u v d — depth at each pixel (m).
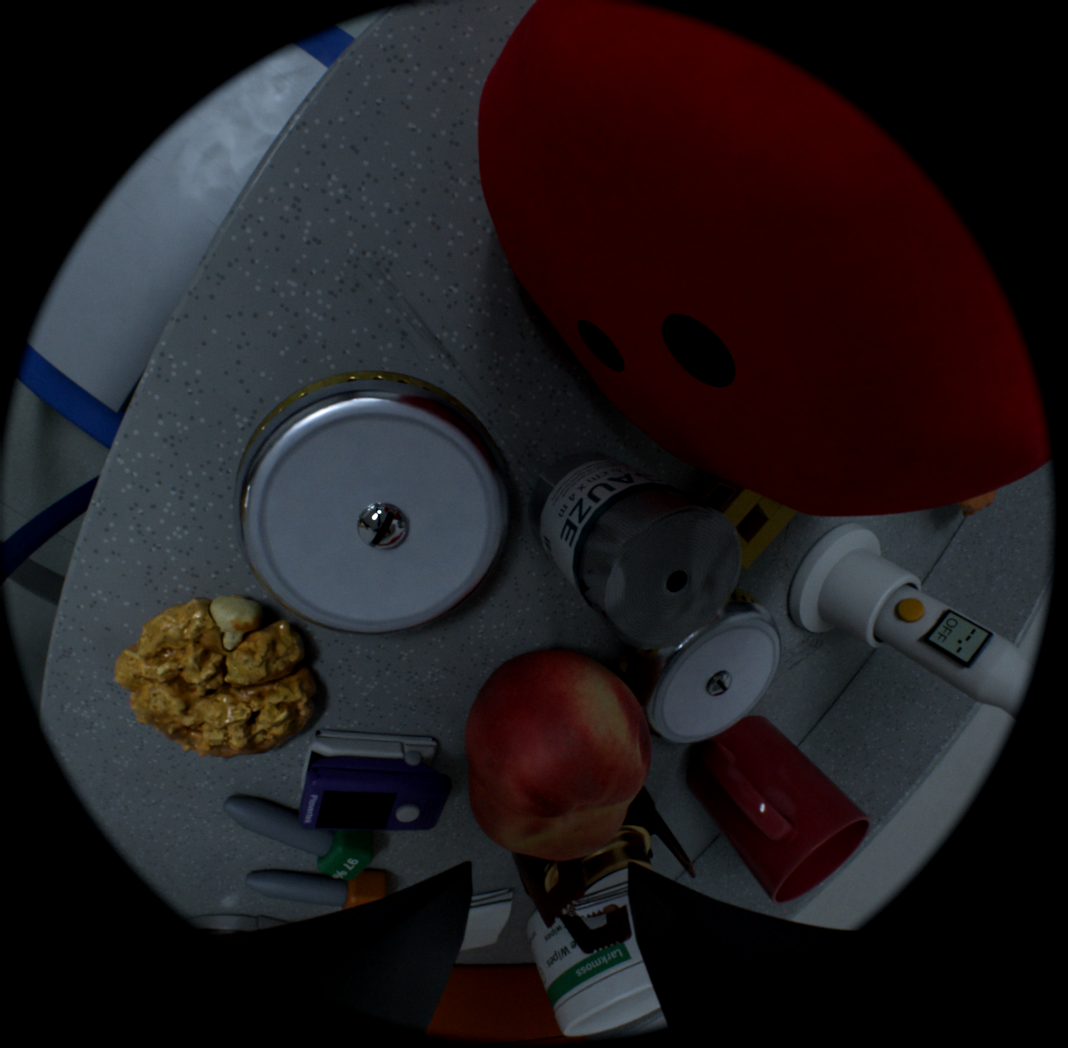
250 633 0.172
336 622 0.161
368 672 0.210
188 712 0.167
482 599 0.216
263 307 0.147
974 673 0.194
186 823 0.208
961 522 0.336
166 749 0.191
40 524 0.476
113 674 0.172
